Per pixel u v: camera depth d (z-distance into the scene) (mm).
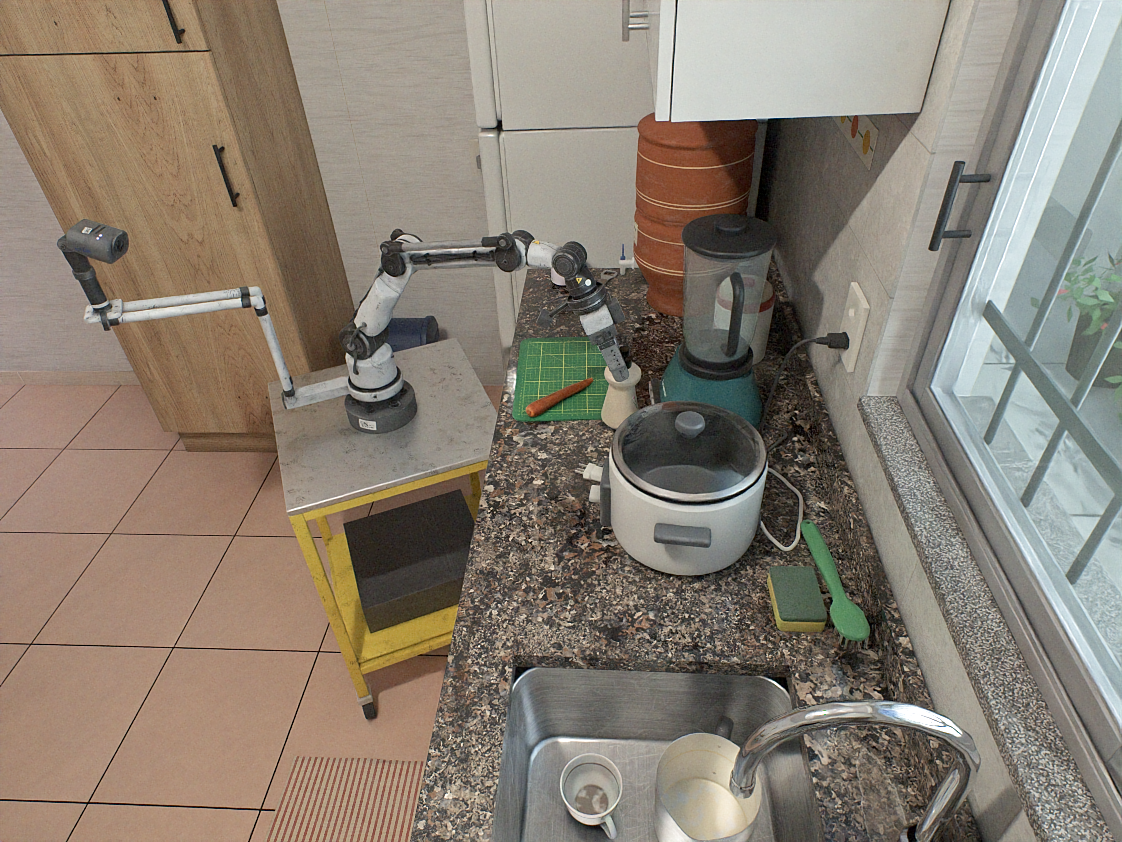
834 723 625
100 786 1865
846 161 1246
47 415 3093
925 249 994
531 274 1938
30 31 1881
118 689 2074
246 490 2675
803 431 1395
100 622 2255
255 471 2753
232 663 2117
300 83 2391
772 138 1839
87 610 2293
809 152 1485
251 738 1938
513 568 1174
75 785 1871
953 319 979
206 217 2162
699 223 1216
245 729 1959
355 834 1735
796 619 1039
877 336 1089
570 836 1051
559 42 1661
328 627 2194
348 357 1596
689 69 930
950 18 869
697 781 1098
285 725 1961
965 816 794
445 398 1743
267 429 2671
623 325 1720
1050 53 780
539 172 1848
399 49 2304
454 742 957
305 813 1775
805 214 1509
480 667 1039
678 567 1108
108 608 2294
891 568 1029
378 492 1535
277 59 2249
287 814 1774
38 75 1947
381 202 2624
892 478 1010
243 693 2041
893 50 902
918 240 986
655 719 1120
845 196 1249
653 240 1613
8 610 2312
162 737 1955
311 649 2138
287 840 1729
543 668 1069
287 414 1726
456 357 1876
